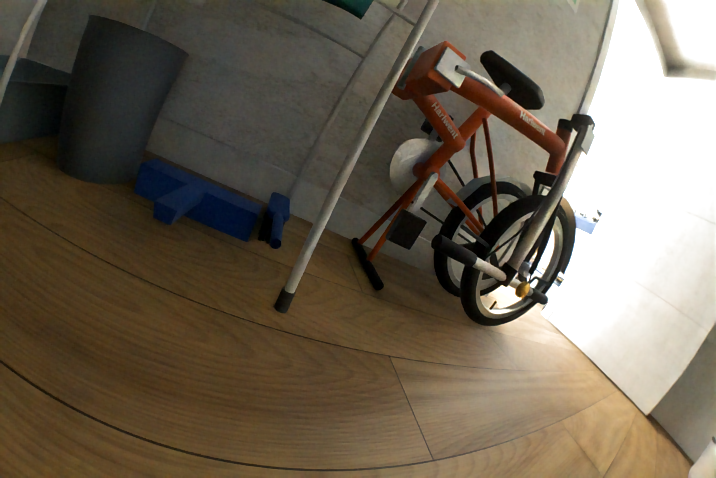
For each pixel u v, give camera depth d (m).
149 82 0.290
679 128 0.682
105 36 0.200
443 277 0.711
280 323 0.295
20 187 0.175
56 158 0.273
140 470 0.085
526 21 0.584
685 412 0.377
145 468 0.088
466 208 0.606
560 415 0.353
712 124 0.457
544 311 1.373
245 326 0.260
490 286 0.786
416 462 0.187
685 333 0.499
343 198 0.715
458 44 0.597
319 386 0.235
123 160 0.329
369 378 0.280
